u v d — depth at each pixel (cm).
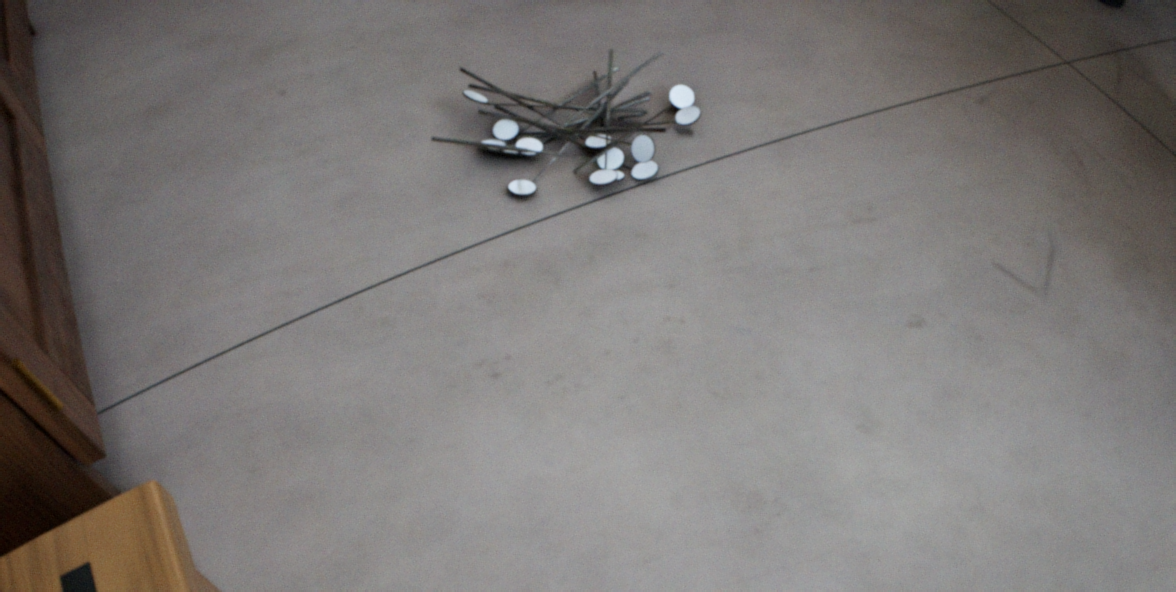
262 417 62.6
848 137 75.2
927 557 57.4
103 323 67.1
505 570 57.3
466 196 71.9
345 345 65.2
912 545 57.8
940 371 63.8
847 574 56.9
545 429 61.7
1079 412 62.4
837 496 59.3
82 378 54.2
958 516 58.7
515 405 62.6
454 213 71.0
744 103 77.2
